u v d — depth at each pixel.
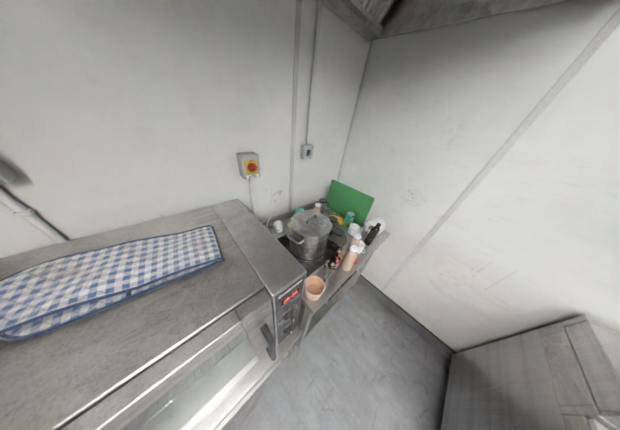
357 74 0.978
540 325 0.811
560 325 0.725
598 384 0.528
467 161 0.800
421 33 0.764
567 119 0.572
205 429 0.530
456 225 0.927
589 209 0.601
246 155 0.702
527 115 0.629
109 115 0.435
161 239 0.467
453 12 0.641
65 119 0.394
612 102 0.508
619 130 0.515
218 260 0.447
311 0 0.617
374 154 1.141
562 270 0.698
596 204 0.587
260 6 0.528
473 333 1.065
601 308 0.658
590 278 0.652
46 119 0.377
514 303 0.856
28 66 0.334
